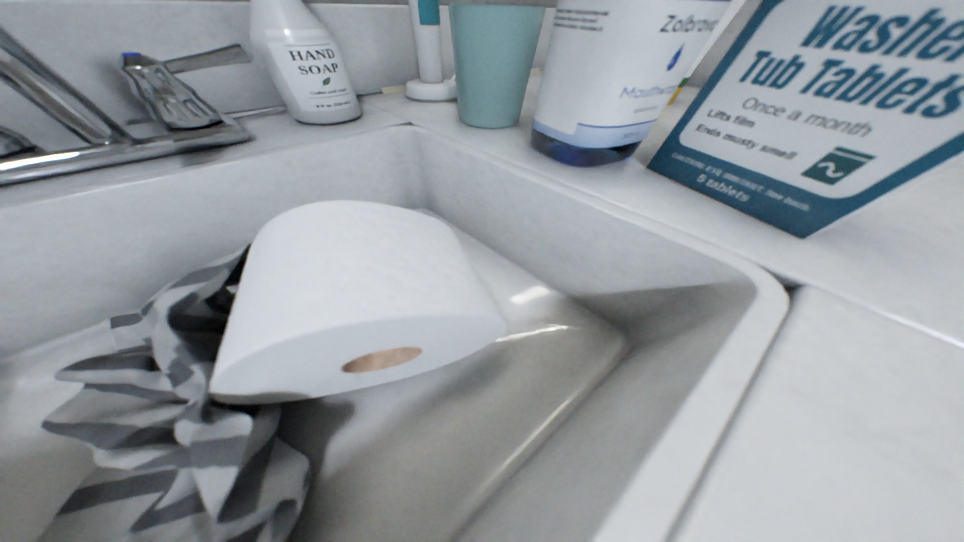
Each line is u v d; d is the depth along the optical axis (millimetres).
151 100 182
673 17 129
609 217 166
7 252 163
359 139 244
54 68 198
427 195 328
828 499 70
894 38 103
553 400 192
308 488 154
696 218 161
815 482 73
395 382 198
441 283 129
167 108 187
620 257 180
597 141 184
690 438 80
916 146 108
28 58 148
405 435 174
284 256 120
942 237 154
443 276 134
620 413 118
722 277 141
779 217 153
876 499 70
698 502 69
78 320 211
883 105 110
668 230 153
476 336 158
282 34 198
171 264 223
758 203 158
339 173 255
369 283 110
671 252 152
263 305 104
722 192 172
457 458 166
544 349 219
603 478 83
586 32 145
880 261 138
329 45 216
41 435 169
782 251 142
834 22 112
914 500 70
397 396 191
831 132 125
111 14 196
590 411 153
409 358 162
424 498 152
